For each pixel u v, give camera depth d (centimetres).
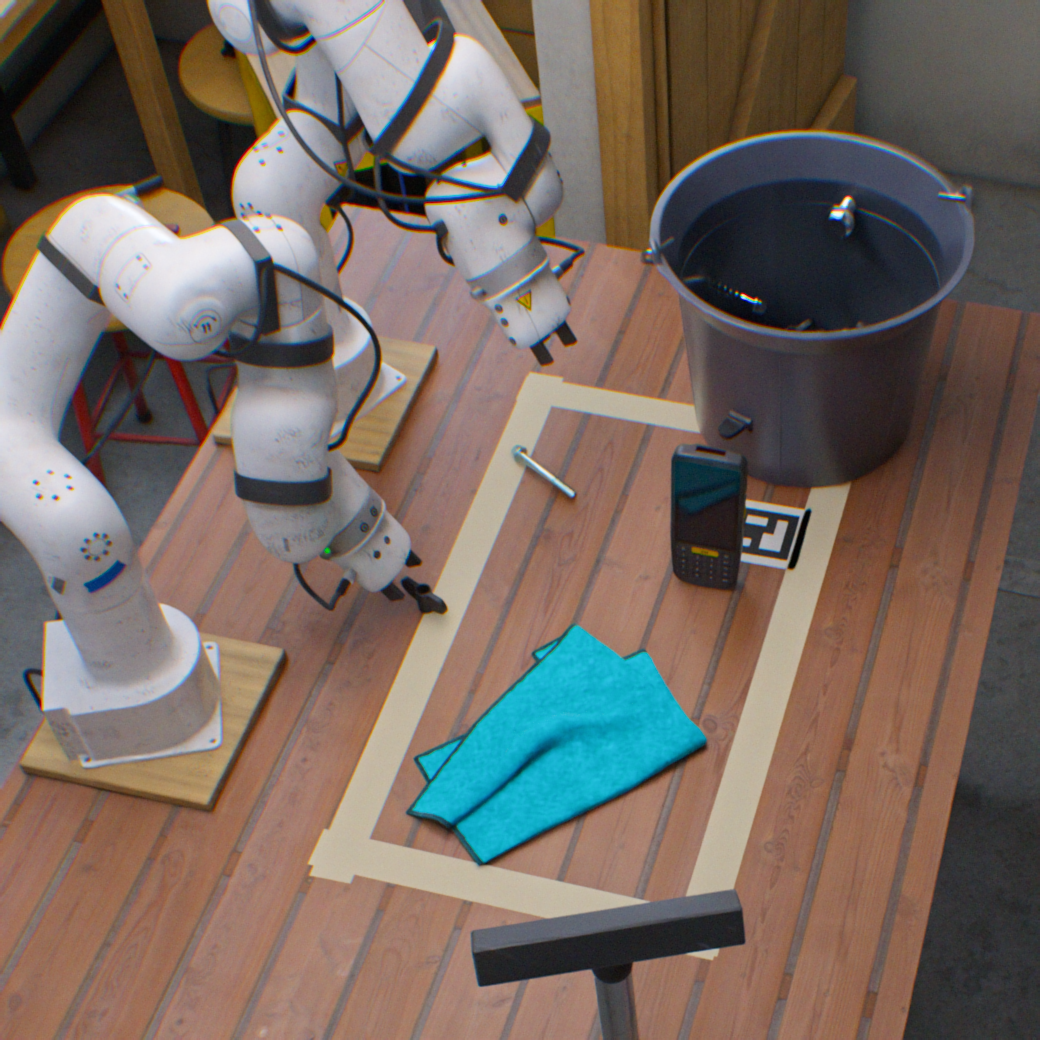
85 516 134.1
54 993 143.1
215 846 151.1
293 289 134.1
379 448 176.3
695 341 165.3
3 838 151.7
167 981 143.7
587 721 155.7
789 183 172.6
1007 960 246.0
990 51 322.9
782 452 170.3
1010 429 179.5
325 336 140.5
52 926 146.7
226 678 159.7
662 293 191.6
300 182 158.4
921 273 172.1
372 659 162.7
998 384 183.2
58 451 137.6
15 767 155.9
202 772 153.8
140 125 356.3
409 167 145.4
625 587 167.6
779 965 144.2
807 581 167.9
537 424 180.2
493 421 180.5
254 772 155.5
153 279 127.6
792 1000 142.4
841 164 171.1
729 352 161.3
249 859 150.3
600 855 150.4
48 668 150.8
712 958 144.6
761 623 165.0
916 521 172.3
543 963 104.2
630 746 155.7
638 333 188.0
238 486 144.1
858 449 171.2
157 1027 141.3
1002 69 325.1
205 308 129.0
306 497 143.8
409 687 160.8
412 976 143.8
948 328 188.2
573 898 147.9
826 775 155.0
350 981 143.6
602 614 165.7
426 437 179.2
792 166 171.5
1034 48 320.0
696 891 148.3
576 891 148.3
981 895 252.0
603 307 190.4
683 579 167.2
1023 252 332.6
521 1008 142.1
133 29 285.4
